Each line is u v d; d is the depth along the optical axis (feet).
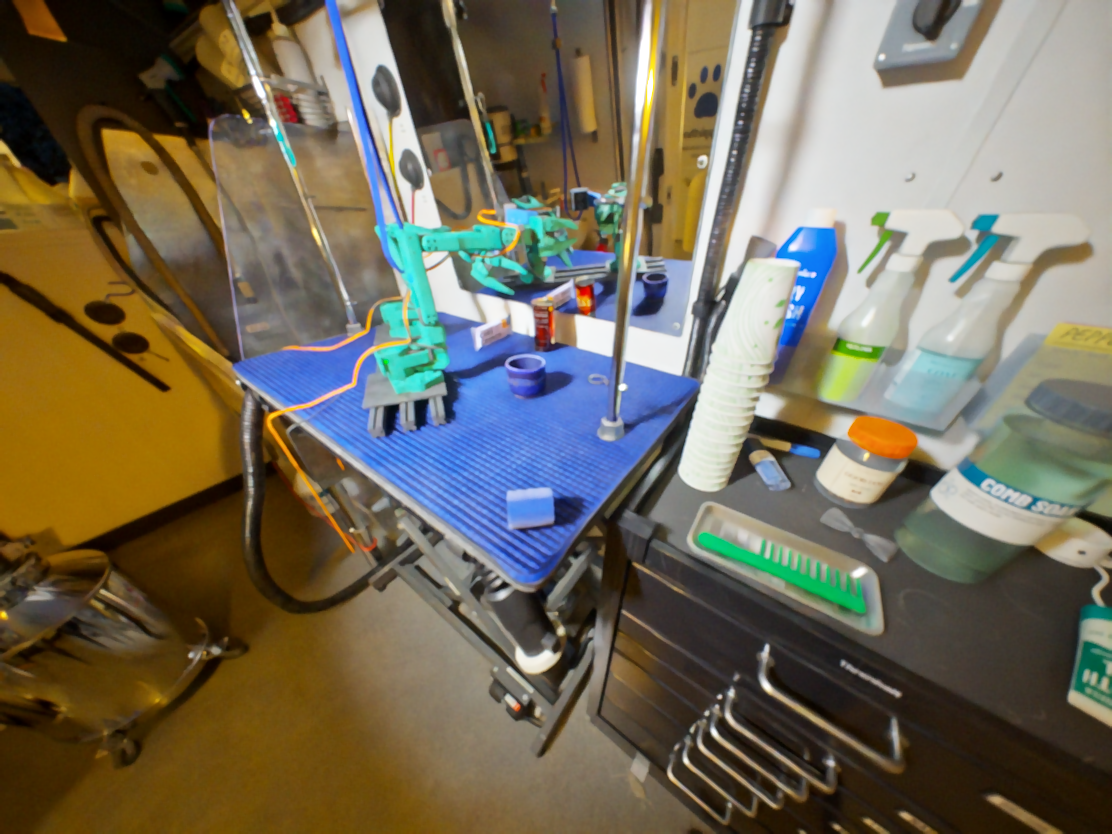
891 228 1.395
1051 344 1.374
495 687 3.278
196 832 2.689
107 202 3.807
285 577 4.500
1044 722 0.979
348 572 4.575
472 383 2.243
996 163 1.249
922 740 1.075
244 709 3.338
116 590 2.785
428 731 3.222
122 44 3.604
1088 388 1.030
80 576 2.638
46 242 3.605
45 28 4.540
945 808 1.161
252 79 1.960
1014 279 1.265
